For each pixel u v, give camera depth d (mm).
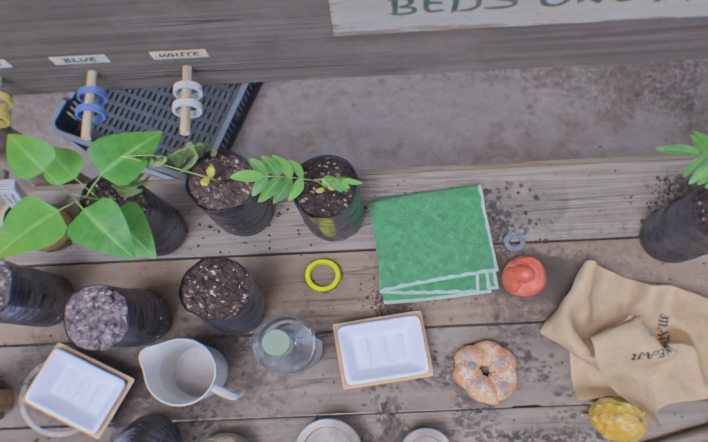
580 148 1705
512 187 1057
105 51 632
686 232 884
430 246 1026
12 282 863
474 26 614
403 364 987
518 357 1008
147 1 550
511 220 1048
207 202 878
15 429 1013
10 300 860
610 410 935
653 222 980
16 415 1015
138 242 800
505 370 976
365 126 1731
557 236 1041
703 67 1734
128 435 902
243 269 868
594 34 640
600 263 1032
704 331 987
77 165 820
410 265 1022
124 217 804
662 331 1007
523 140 1713
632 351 928
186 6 560
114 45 621
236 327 932
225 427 1004
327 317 1029
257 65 674
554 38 645
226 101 1741
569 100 1728
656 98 1723
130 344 913
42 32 592
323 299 1034
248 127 1740
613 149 1702
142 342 954
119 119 1740
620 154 1699
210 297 855
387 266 1019
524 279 936
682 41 663
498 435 990
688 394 967
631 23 622
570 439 987
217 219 930
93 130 1737
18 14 561
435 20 600
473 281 1019
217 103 1740
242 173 785
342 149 1722
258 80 709
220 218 918
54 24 579
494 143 1713
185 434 1003
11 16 564
